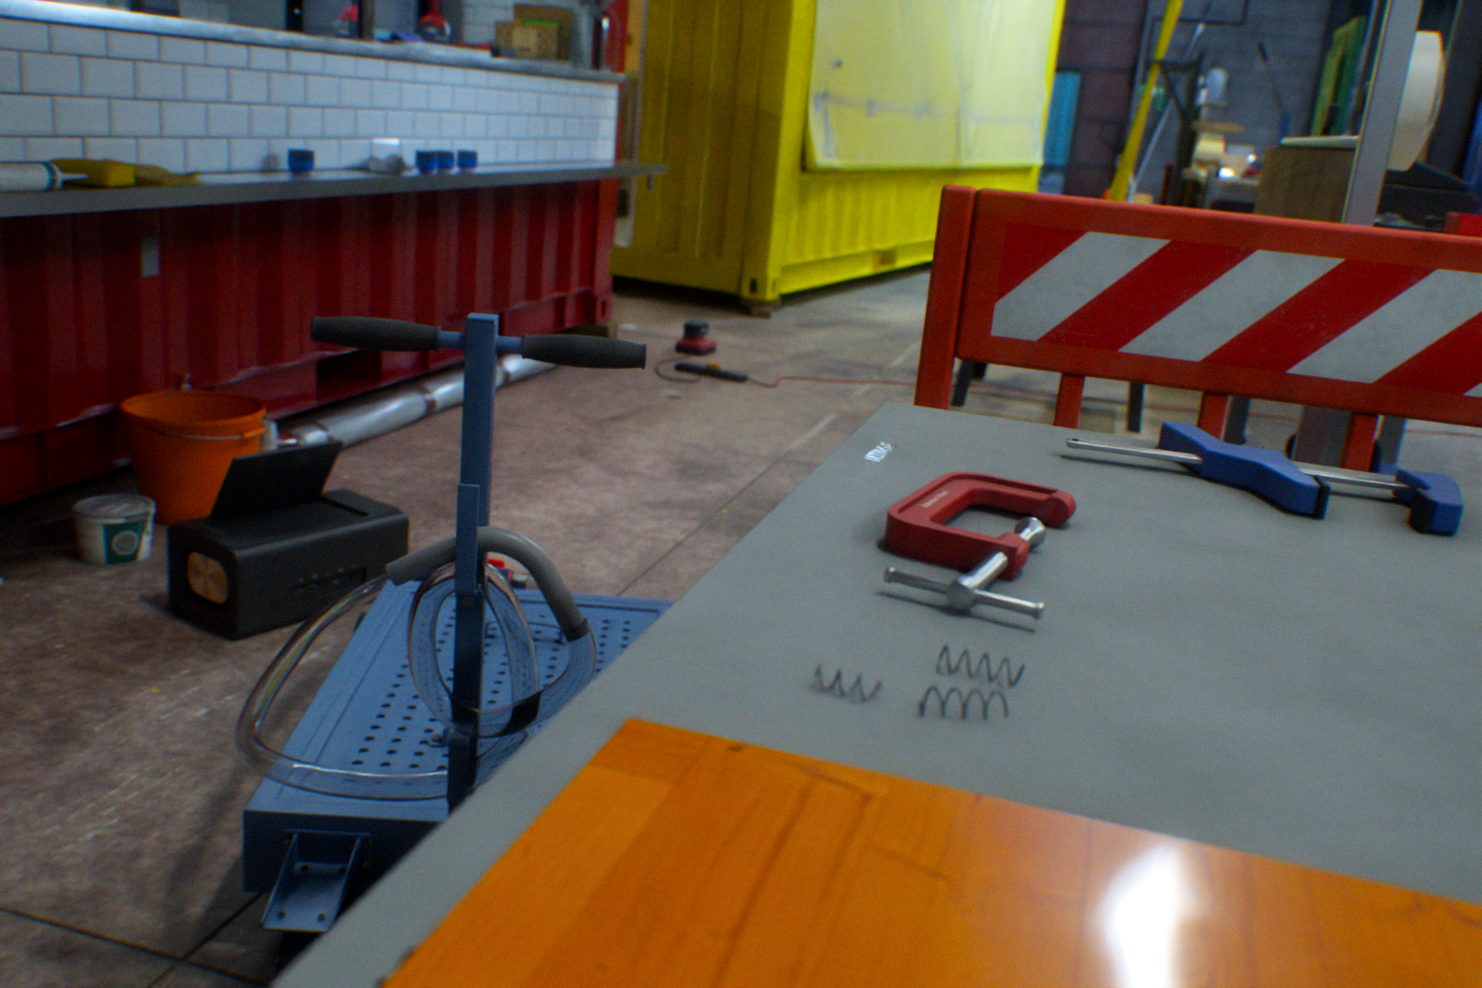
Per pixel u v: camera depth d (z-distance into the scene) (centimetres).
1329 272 148.9
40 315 289.4
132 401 318.1
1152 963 45.9
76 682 232.9
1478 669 76.1
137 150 290.5
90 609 263.2
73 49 268.8
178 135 301.5
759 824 52.3
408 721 190.8
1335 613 83.1
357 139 368.6
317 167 352.9
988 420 128.1
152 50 289.3
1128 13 1862.6
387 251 417.5
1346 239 147.7
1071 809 56.0
